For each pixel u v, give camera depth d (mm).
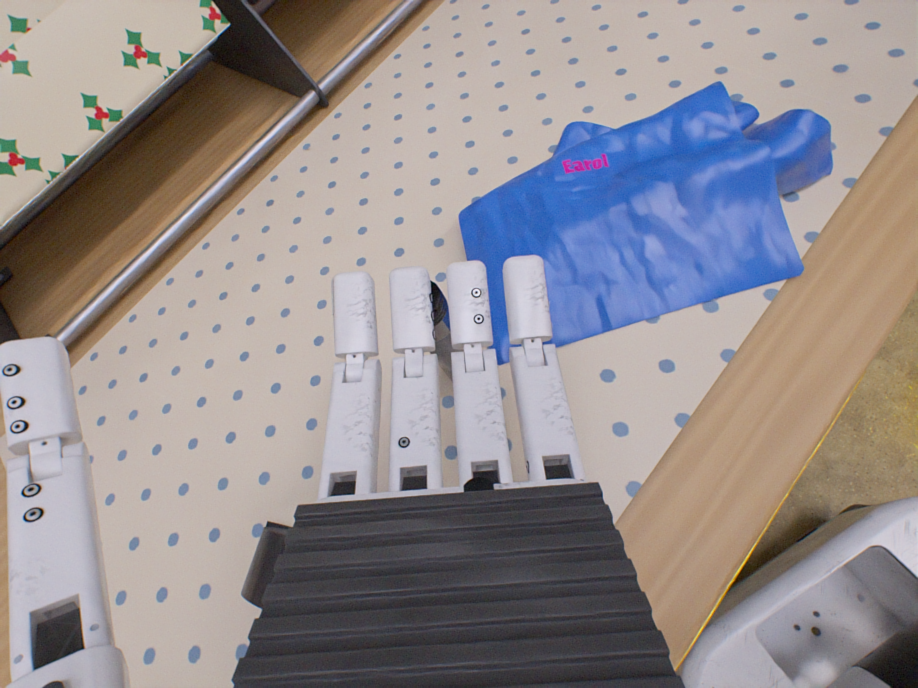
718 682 576
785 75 301
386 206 356
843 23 305
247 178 432
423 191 351
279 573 95
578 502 105
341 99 444
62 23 319
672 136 273
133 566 282
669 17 356
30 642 88
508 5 426
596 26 377
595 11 385
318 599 88
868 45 292
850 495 924
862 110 273
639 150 279
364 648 80
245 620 247
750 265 243
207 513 283
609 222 258
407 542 99
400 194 357
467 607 83
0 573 313
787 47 310
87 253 455
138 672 252
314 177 398
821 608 699
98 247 454
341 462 131
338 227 361
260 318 342
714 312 246
